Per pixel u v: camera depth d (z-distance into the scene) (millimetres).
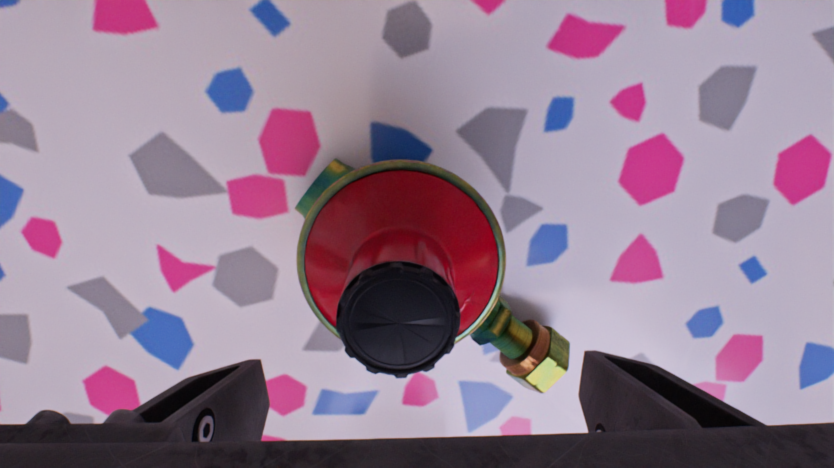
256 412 98
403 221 134
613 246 179
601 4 154
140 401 192
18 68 153
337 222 139
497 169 169
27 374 187
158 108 158
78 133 160
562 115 164
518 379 173
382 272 104
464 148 166
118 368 187
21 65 153
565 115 164
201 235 172
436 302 107
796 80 163
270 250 175
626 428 80
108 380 189
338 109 161
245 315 182
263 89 158
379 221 135
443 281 108
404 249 115
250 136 162
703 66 161
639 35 157
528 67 159
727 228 179
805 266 185
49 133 159
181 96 157
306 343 187
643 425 74
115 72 154
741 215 178
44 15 148
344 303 106
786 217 178
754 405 204
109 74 155
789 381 201
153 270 176
